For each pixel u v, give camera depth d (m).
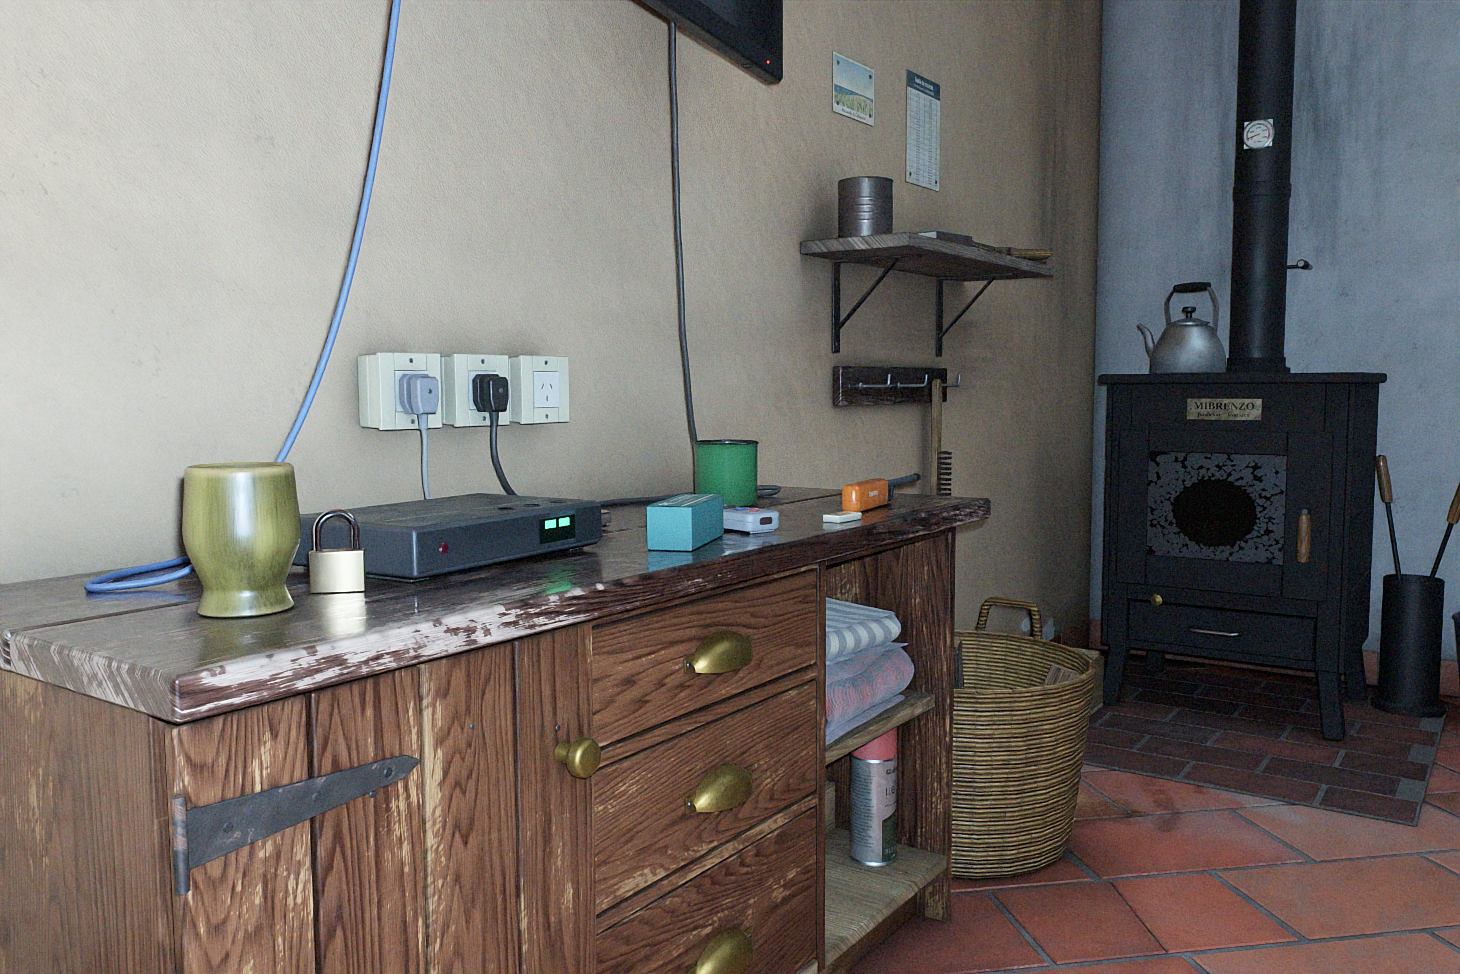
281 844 0.709
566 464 1.459
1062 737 1.733
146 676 0.636
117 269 0.989
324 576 0.864
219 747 0.672
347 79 1.169
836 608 1.574
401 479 1.247
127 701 0.650
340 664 0.707
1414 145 2.709
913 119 2.205
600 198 1.489
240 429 1.090
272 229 1.108
